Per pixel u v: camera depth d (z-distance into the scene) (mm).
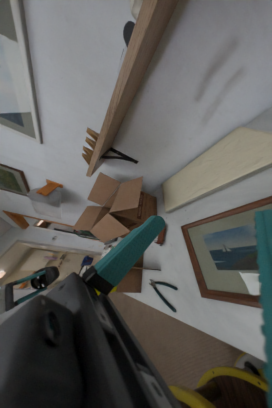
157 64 330
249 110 399
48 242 2383
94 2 260
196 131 472
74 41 309
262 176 287
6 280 3686
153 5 171
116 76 358
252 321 187
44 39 310
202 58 313
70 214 1412
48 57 337
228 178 337
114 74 355
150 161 622
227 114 414
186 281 308
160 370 789
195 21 269
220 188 360
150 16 178
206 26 273
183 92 375
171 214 517
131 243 103
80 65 345
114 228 518
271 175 272
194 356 687
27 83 382
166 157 591
